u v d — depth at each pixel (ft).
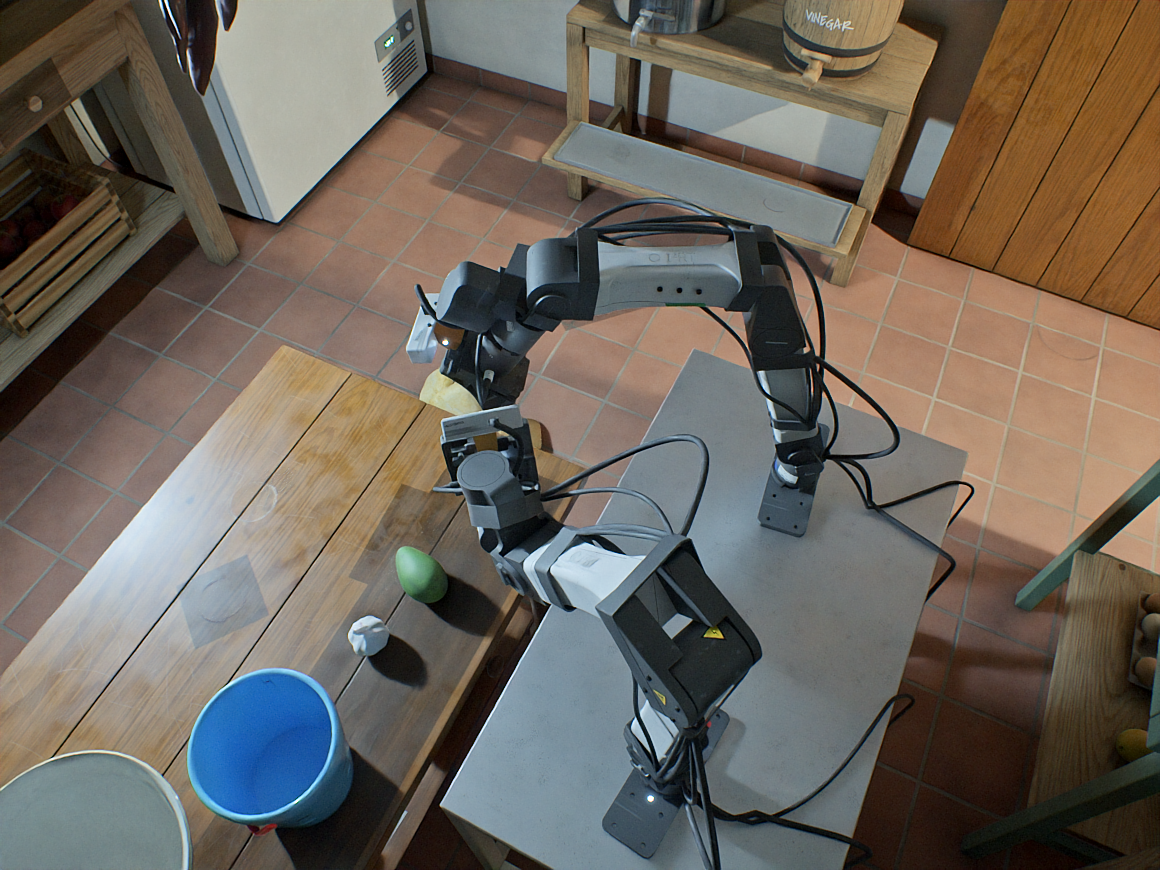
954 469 4.185
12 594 6.549
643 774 3.069
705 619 2.337
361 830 3.260
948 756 5.842
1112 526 5.319
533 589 2.940
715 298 2.982
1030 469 7.129
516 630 5.626
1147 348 7.857
